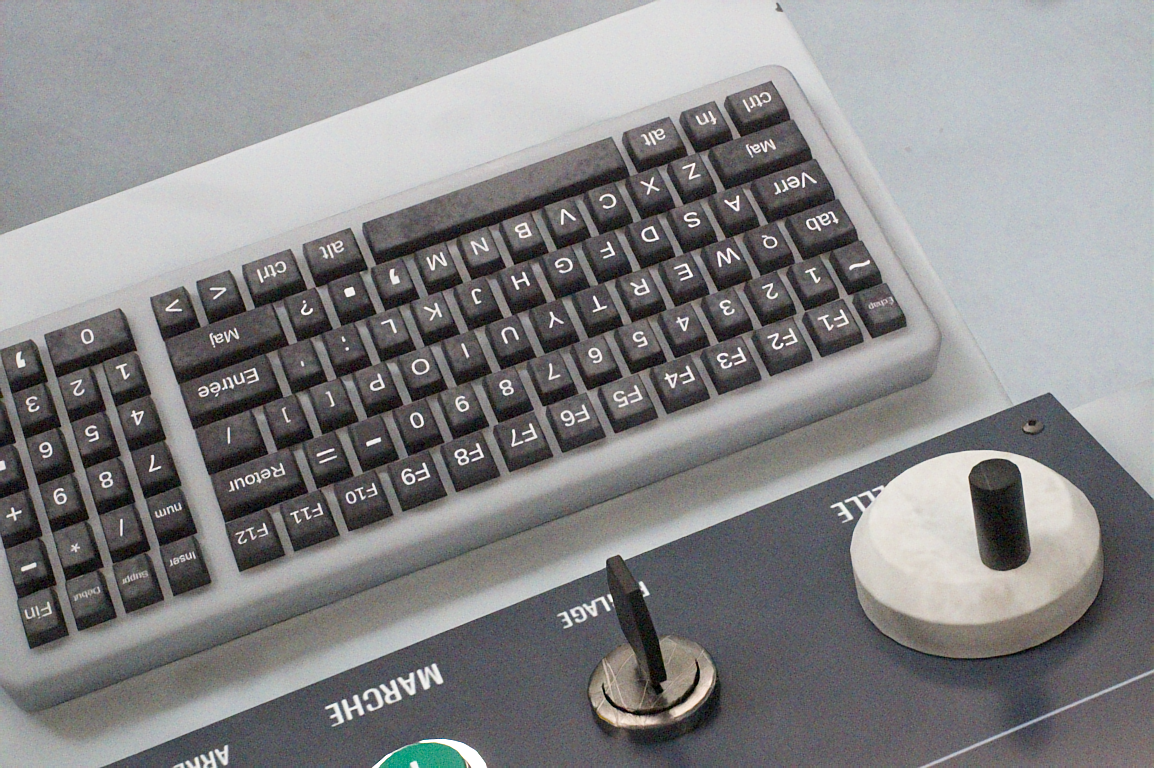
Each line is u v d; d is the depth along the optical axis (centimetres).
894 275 68.6
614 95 74.7
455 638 56.2
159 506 65.4
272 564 64.7
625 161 71.7
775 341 66.9
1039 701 50.2
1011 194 157.3
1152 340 151.0
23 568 64.6
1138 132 159.3
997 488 49.6
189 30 168.0
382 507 64.9
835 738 50.6
